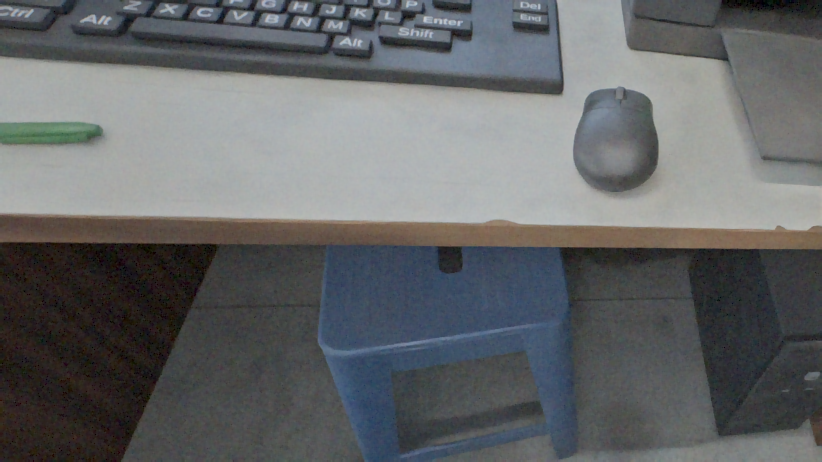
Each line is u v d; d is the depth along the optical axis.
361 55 0.397
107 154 0.319
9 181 0.295
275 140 0.354
